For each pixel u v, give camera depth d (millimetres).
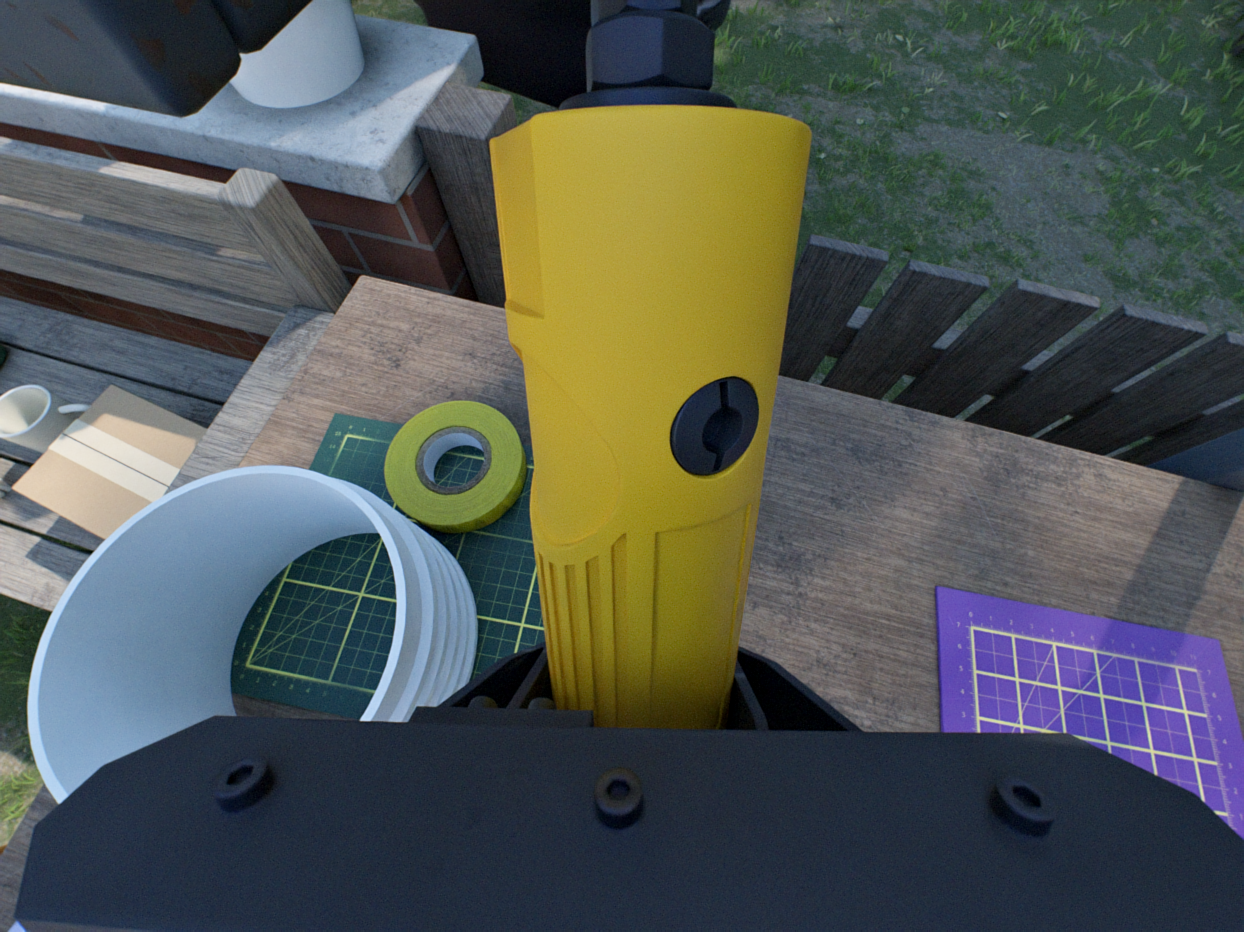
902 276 543
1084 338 552
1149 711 275
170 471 600
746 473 67
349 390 345
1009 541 316
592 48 52
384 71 590
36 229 611
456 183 613
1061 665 284
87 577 193
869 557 309
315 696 267
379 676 272
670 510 63
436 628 211
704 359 55
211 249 563
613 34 51
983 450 341
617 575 70
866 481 329
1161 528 322
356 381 349
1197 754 267
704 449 60
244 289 609
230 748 52
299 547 289
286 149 534
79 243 614
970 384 660
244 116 551
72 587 189
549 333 56
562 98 994
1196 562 313
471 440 318
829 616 294
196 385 762
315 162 539
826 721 94
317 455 322
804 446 338
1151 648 289
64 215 579
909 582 303
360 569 294
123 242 584
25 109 578
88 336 793
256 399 538
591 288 51
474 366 356
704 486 63
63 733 177
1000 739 51
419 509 290
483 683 103
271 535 264
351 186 558
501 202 63
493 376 353
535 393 66
